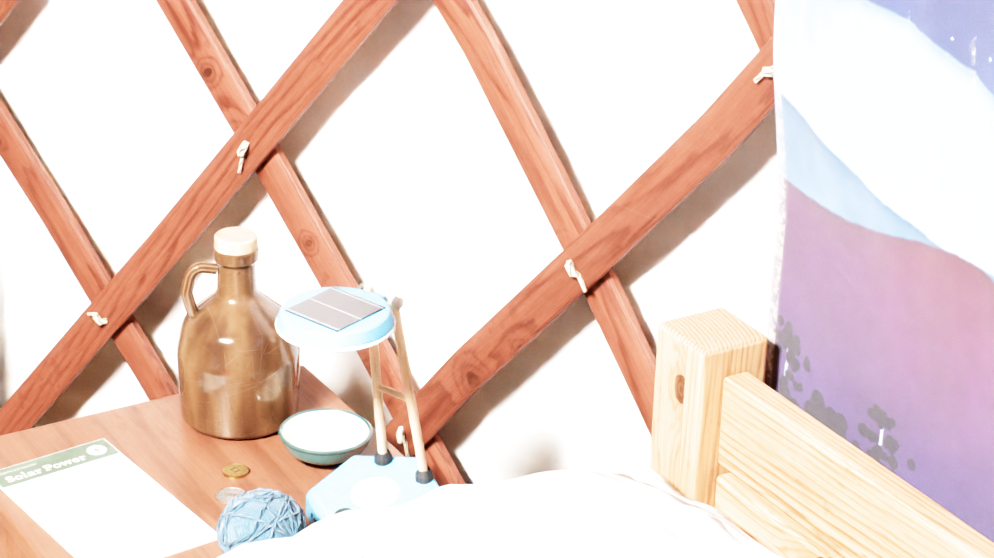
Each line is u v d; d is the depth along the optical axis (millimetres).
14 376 2881
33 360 2855
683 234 2203
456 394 2396
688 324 2008
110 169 2663
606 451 2354
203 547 2116
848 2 1815
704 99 2138
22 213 2768
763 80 2011
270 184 2486
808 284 1963
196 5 2474
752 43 2081
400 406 2473
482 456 2476
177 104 2584
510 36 2275
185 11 2475
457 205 2388
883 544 1836
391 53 2382
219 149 2567
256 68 2497
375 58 2396
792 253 1975
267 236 2570
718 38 2106
